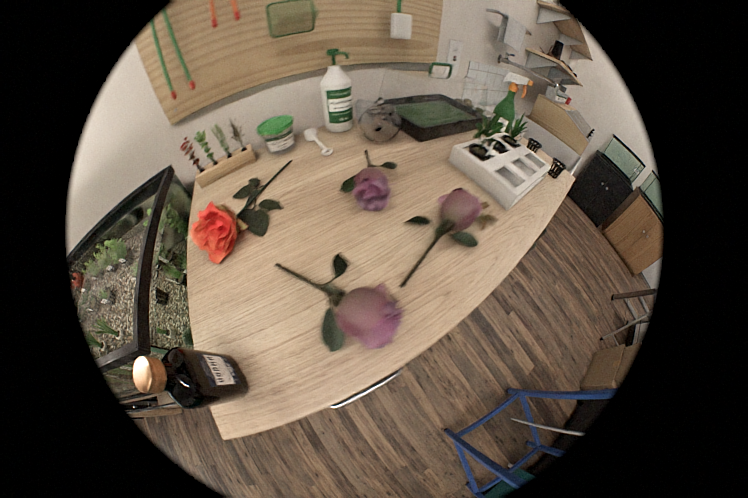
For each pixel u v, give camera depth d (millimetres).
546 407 590
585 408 408
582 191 1456
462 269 267
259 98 396
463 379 816
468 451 403
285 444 608
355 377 190
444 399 762
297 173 401
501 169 411
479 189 369
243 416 148
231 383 145
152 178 303
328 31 332
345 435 668
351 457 588
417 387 817
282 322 227
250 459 510
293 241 300
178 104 270
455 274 263
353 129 516
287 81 401
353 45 388
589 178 1314
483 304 1064
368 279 263
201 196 376
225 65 278
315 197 356
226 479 374
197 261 275
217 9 169
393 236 303
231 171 417
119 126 194
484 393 748
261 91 385
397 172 395
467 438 602
